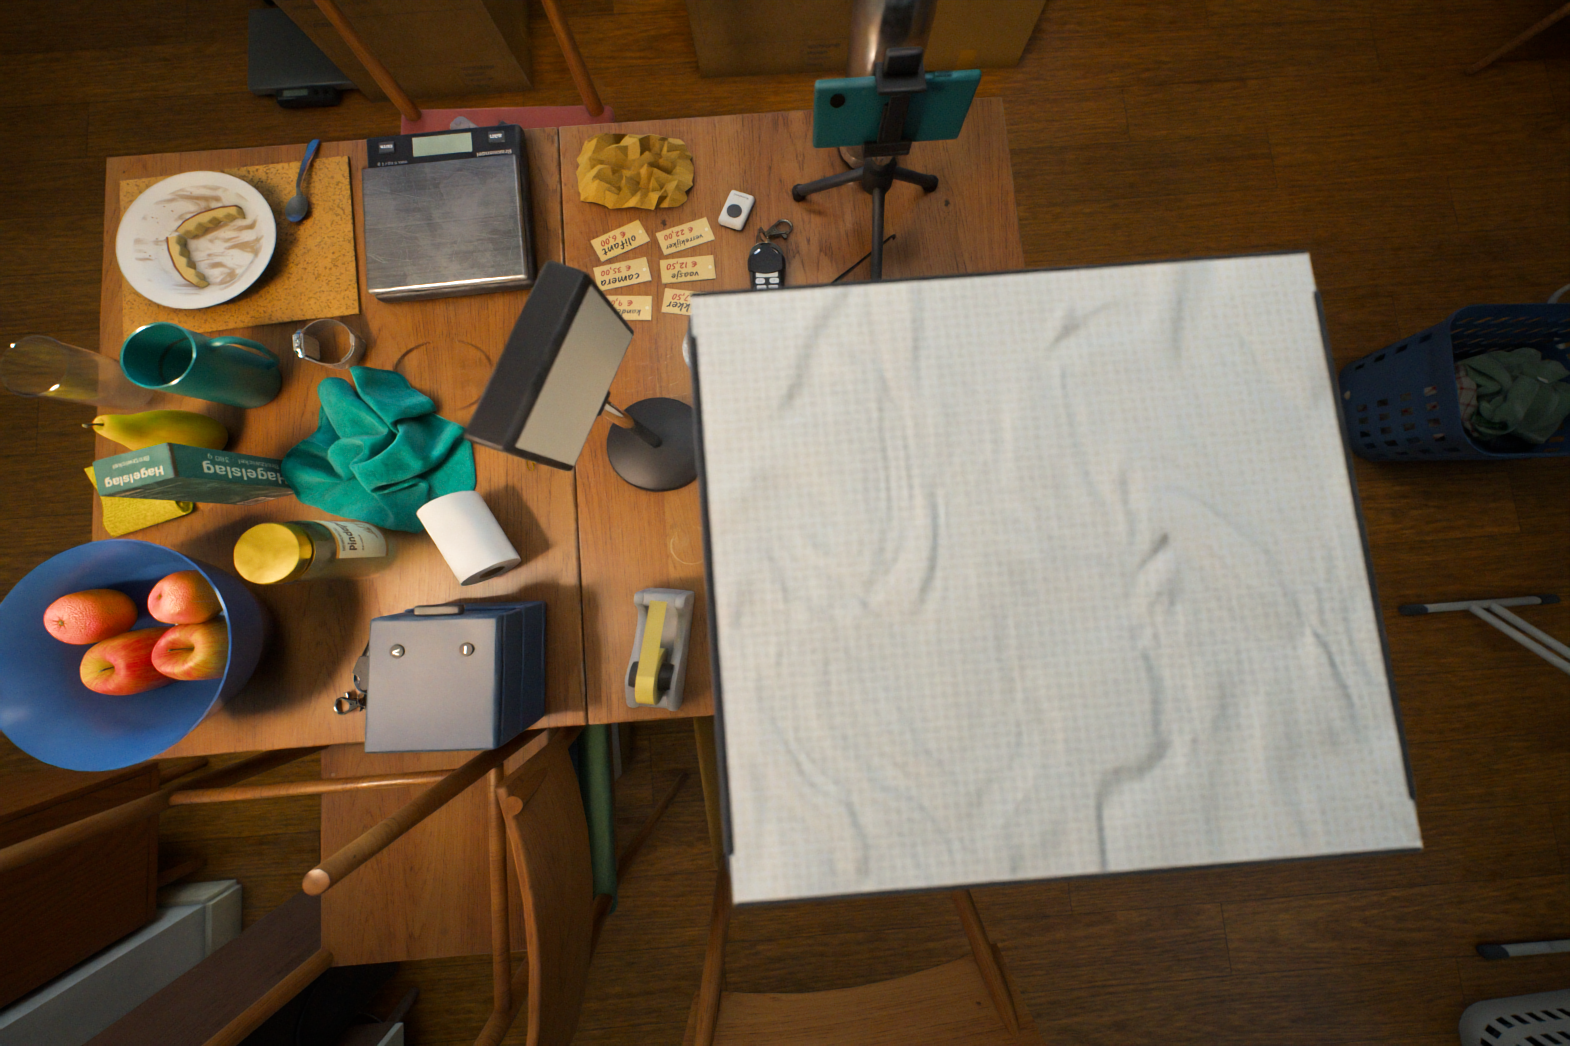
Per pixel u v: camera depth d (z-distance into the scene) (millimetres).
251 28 1458
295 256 643
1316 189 1458
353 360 623
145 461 486
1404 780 255
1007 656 259
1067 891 1282
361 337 637
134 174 656
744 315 277
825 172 659
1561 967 1268
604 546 613
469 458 620
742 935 1270
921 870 250
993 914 1276
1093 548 265
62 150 1461
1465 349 1415
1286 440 271
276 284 640
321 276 641
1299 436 271
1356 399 1355
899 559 263
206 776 651
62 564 514
